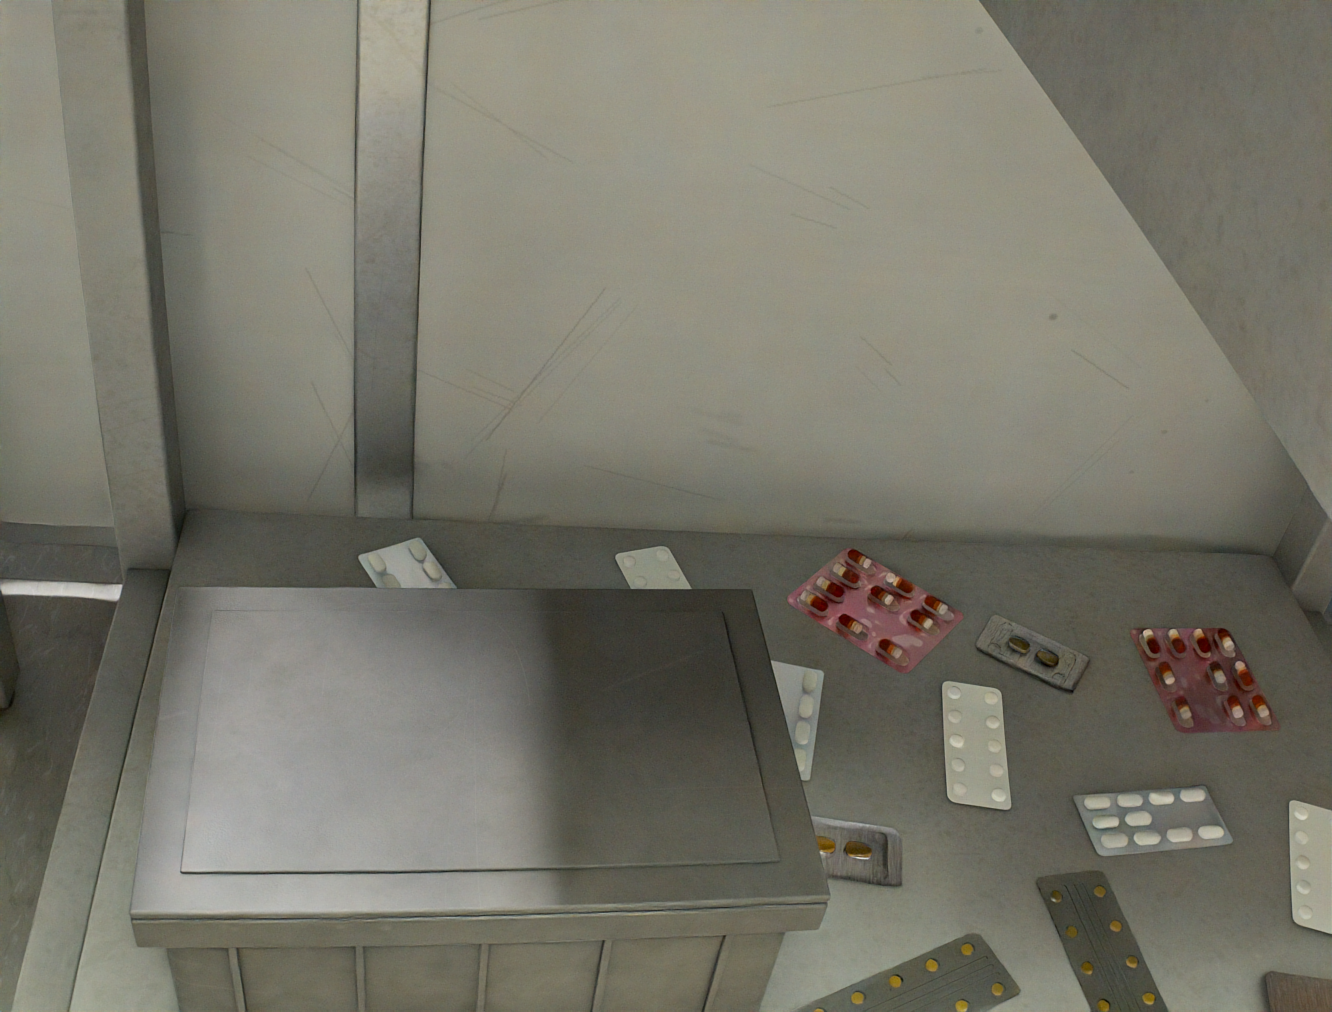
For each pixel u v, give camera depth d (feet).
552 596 2.481
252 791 2.073
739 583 3.184
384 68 2.679
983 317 3.164
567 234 2.956
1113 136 1.833
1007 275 3.098
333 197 2.858
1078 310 3.169
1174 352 3.262
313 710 2.208
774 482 3.421
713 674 2.376
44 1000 2.266
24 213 2.814
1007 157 2.913
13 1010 2.242
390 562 3.097
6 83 2.634
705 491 3.423
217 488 3.305
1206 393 3.347
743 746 2.262
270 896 1.946
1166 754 2.932
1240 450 3.469
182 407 3.152
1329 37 1.340
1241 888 2.675
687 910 2.045
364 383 3.136
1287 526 3.443
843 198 2.949
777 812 2.176
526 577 3.115
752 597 2.542
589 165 2.860
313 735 2.170
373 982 2.111
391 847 2.030
